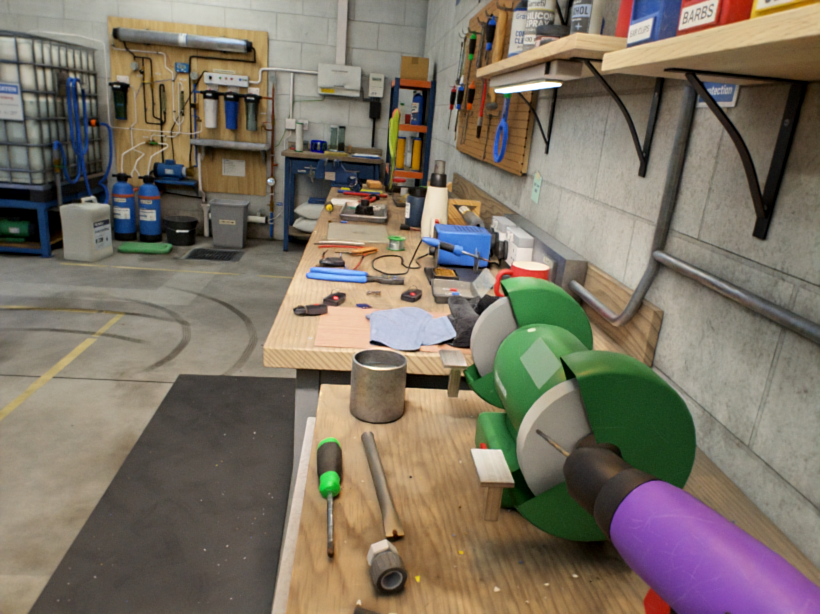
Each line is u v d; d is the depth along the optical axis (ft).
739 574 1.042
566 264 4.268
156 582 5.485
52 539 5.915
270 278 15.341
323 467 2.360
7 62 14.004
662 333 3.343
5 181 14.870
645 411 1.866
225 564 5.769
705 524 1.144
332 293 4.089
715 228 2.905
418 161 15.424
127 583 5.445
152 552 5.838
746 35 1.669
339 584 1.882
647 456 1.918
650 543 1.177
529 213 6.074
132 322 11.625
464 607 1.836
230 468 7.274
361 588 1.874
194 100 18.108
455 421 2.959
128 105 18.136
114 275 14.448
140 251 16.587
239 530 6.241
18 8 17.196
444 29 13.743
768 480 2.444
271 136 18.590
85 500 6.514
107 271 14.714
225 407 8.699
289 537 2.282
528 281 2.745
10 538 5.880
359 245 5.839
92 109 17.376
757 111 2.644
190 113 18.278
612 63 2.568
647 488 1.263
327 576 1.909
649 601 1.277
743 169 2.718
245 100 17.930
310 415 3.472
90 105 17.319
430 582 1.922
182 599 5.325
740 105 2.766
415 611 1.805
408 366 3.316
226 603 5.324
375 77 18.253
